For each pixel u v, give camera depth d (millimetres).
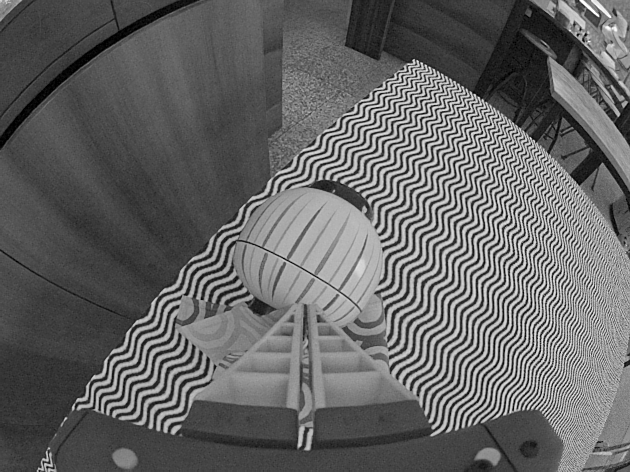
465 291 305
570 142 1704
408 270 312
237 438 53
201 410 60
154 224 526
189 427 53
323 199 207
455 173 379
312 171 360
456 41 1374
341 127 398
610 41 602
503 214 357
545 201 379
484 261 323
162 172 462
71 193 308
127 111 319
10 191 199
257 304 215
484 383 257
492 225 347
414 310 293
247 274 202
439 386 258
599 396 221
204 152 527
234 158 624
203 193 610
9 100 145
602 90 1062
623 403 660
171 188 509
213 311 279
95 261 425
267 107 1169
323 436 54
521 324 288
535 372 259
